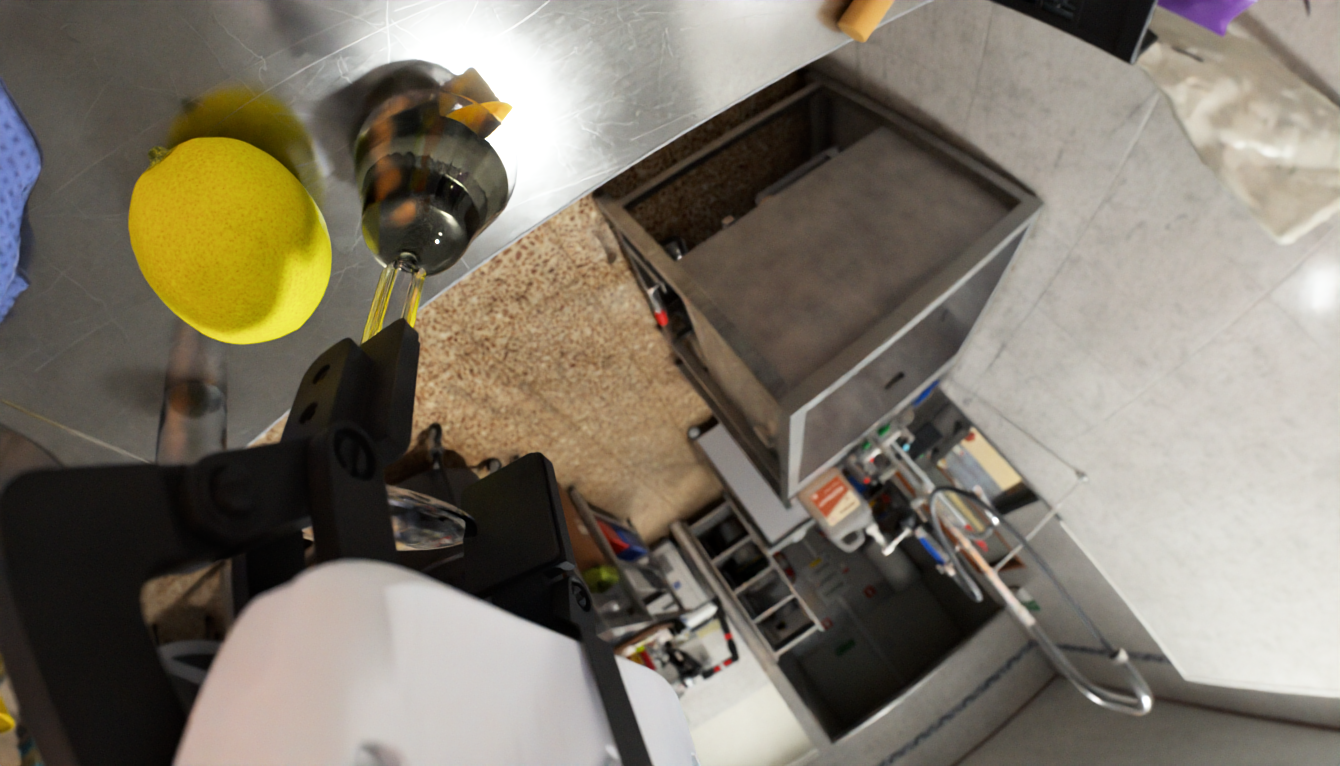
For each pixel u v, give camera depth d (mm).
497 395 1774
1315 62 272
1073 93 695
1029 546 930
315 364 96
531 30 200
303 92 167
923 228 1020
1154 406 862
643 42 231
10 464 299
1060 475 1348
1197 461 779
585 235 1453
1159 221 662
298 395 89
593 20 210
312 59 160
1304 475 498
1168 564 970
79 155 124
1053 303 1054
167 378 210
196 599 1638
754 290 1076
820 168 1196
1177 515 890
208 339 213
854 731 3083
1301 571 524
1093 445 1135
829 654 5713
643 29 225
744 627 3783
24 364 151
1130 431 971
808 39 278
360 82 177
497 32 193
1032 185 924
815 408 1596
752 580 4033
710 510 4870
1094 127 695
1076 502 1319
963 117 994
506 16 189
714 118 1370
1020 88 801
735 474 2720
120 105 125
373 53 172
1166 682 1514
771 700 5626
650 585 2817
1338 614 423
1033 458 1459
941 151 1076
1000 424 1562
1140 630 1635
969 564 3435
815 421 1575
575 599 115
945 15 847
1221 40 366
